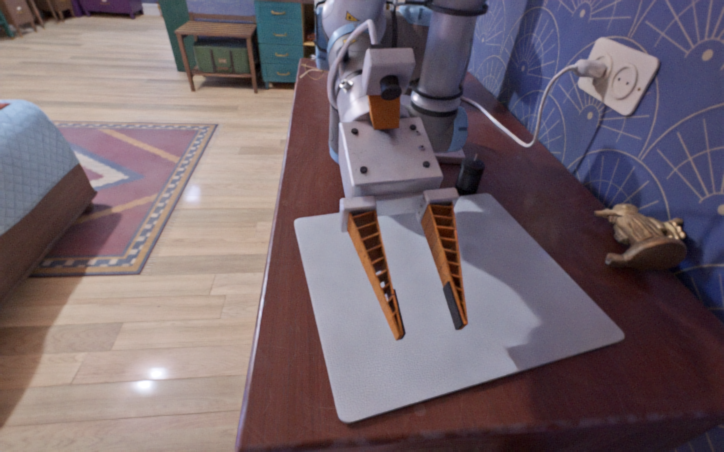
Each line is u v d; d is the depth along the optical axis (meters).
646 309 0.390
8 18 4.110
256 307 1.518
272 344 0.328
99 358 1.301
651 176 0.491
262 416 0.280
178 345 1.360
